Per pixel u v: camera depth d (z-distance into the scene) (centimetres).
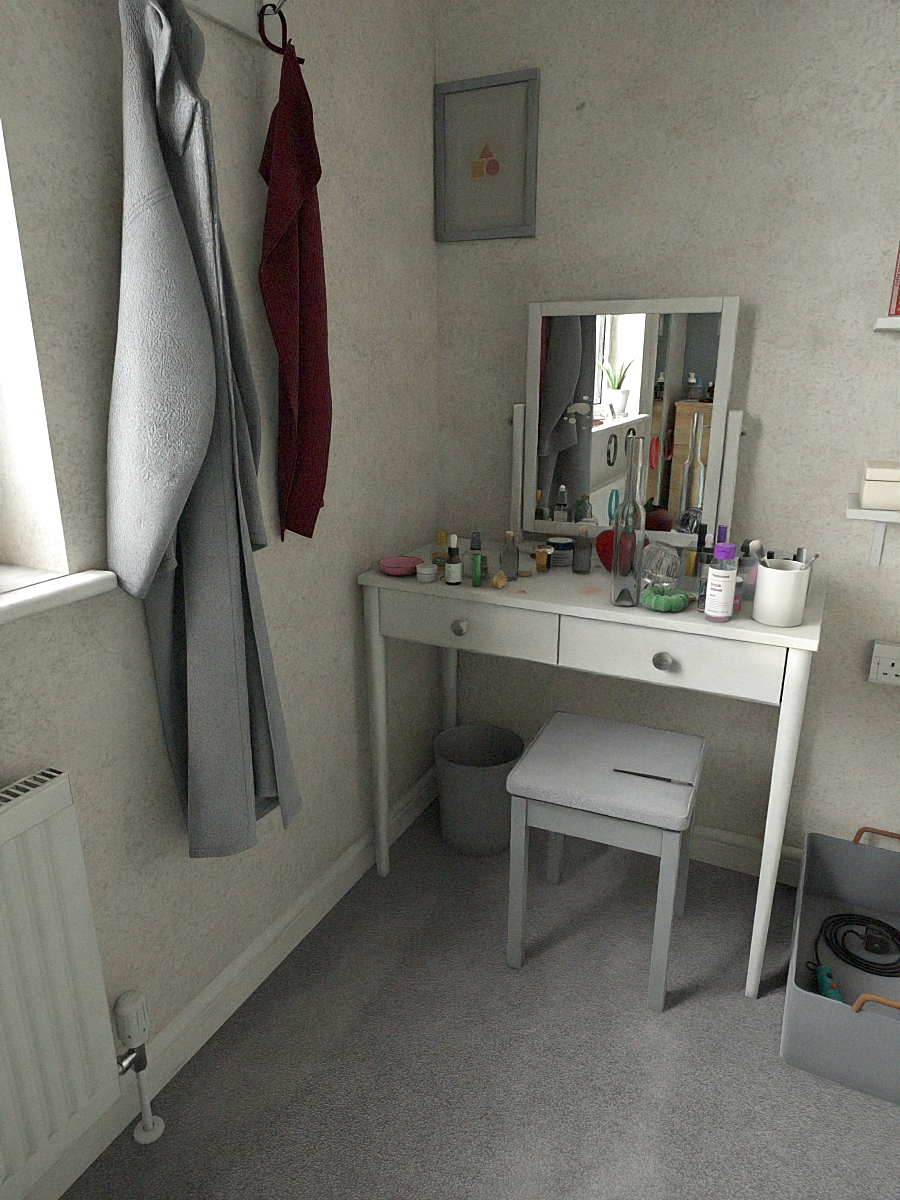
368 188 156.6
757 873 189.2
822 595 152.5
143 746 122.3
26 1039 101.0
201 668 115.1
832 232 149.2
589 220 167.9
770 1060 140.1
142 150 96.1
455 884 186.6
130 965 126.1
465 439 194.5
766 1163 122.2
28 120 92.8
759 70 147.4
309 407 135.8
